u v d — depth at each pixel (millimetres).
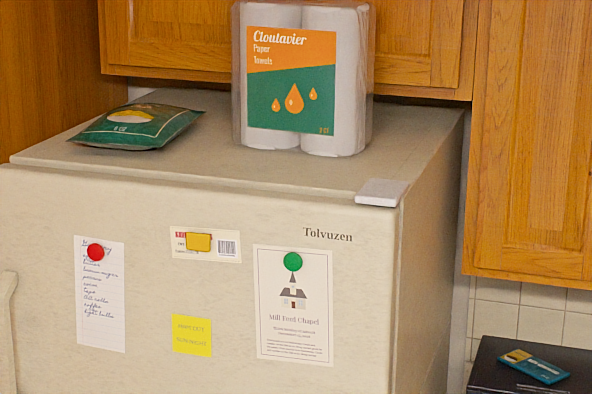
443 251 2176
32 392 1924
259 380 1754
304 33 1816
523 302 2418
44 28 2172
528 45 1931
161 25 2155
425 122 2142
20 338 1893
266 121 1896
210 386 1791
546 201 2005
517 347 2311
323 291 1663
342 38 1804
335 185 1702
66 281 1821
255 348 1737
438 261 2117
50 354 1882
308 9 1814
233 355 1756
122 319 1807
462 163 2370
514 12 1914
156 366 1814
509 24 1923
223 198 1672
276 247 1666
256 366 1748
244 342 1741
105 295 1803
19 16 2076
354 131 1872
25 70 2118
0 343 1841
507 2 1912
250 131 1923
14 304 1874
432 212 1964
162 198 1706
